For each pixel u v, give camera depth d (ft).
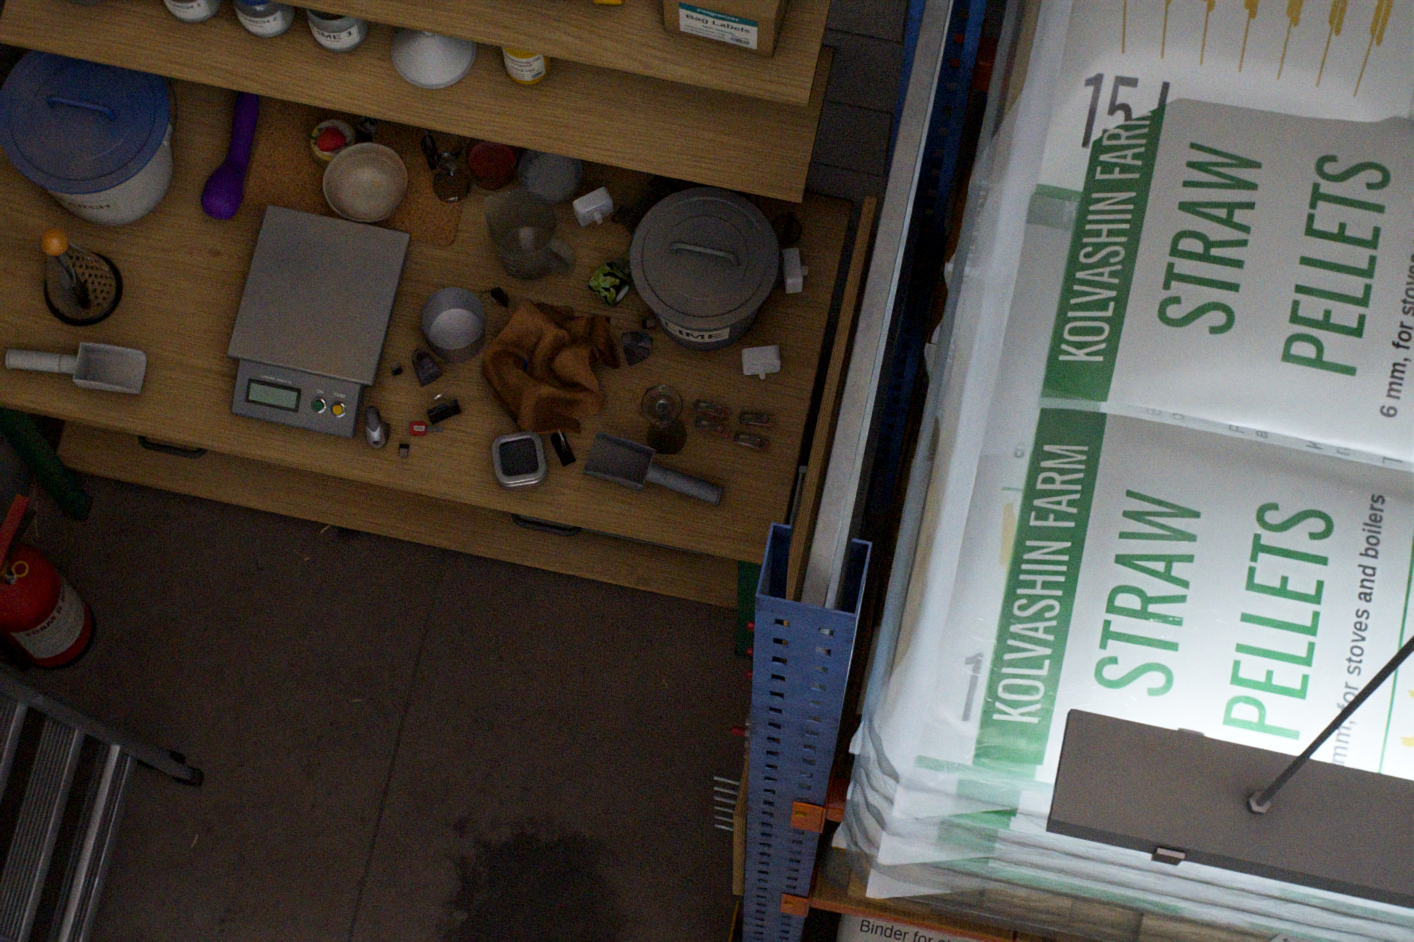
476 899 17.725
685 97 14.025
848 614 8.429
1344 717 6.662
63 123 15.171
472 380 15.600
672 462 15.473
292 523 18.379
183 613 18.219
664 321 15.290
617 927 17.677
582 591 18.255
